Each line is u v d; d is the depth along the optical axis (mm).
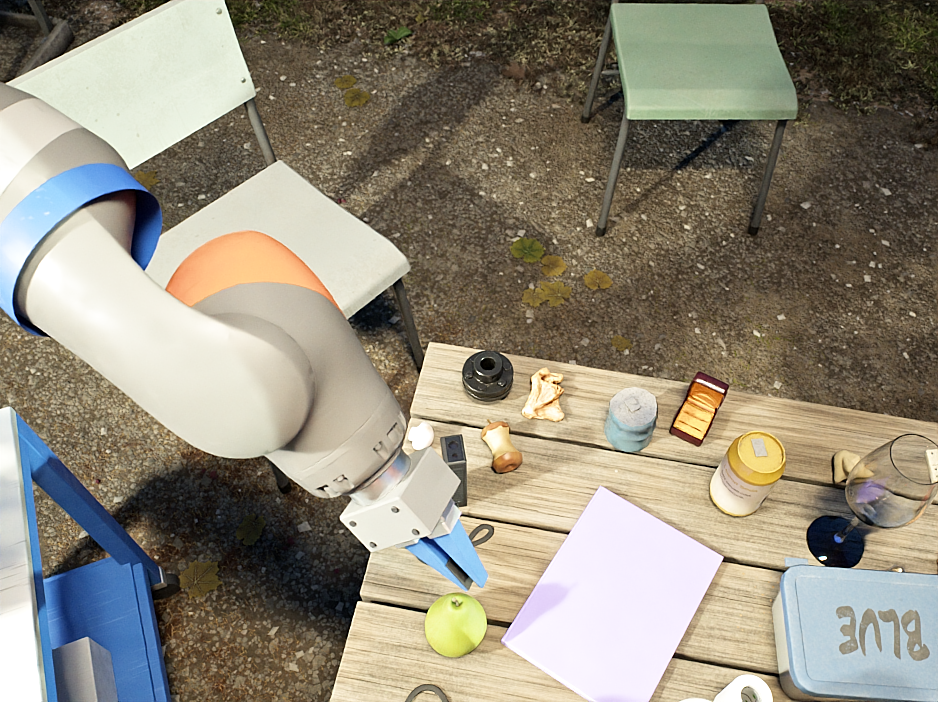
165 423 551
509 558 991
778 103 1953
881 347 2109
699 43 2065
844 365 2074
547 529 1027
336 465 605
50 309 530
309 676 1624
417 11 2809
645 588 966
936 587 908
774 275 2229
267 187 1735
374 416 613
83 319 523
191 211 2286
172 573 1728
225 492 1832
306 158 2415
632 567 979
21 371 1986
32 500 1087
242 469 1864
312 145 2445
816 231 2323
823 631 877
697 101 1945
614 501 1025
